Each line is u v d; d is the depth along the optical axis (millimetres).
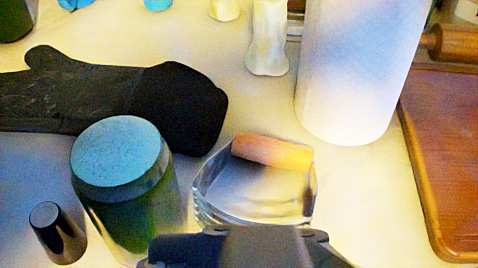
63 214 320
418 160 405
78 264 344
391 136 454
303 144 446
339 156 434
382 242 360
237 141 413
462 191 375
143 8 662
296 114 474
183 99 469
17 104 464
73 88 480
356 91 384
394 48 345
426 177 388
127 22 631
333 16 341
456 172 391
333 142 445
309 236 134
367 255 351
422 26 348
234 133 458
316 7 355
